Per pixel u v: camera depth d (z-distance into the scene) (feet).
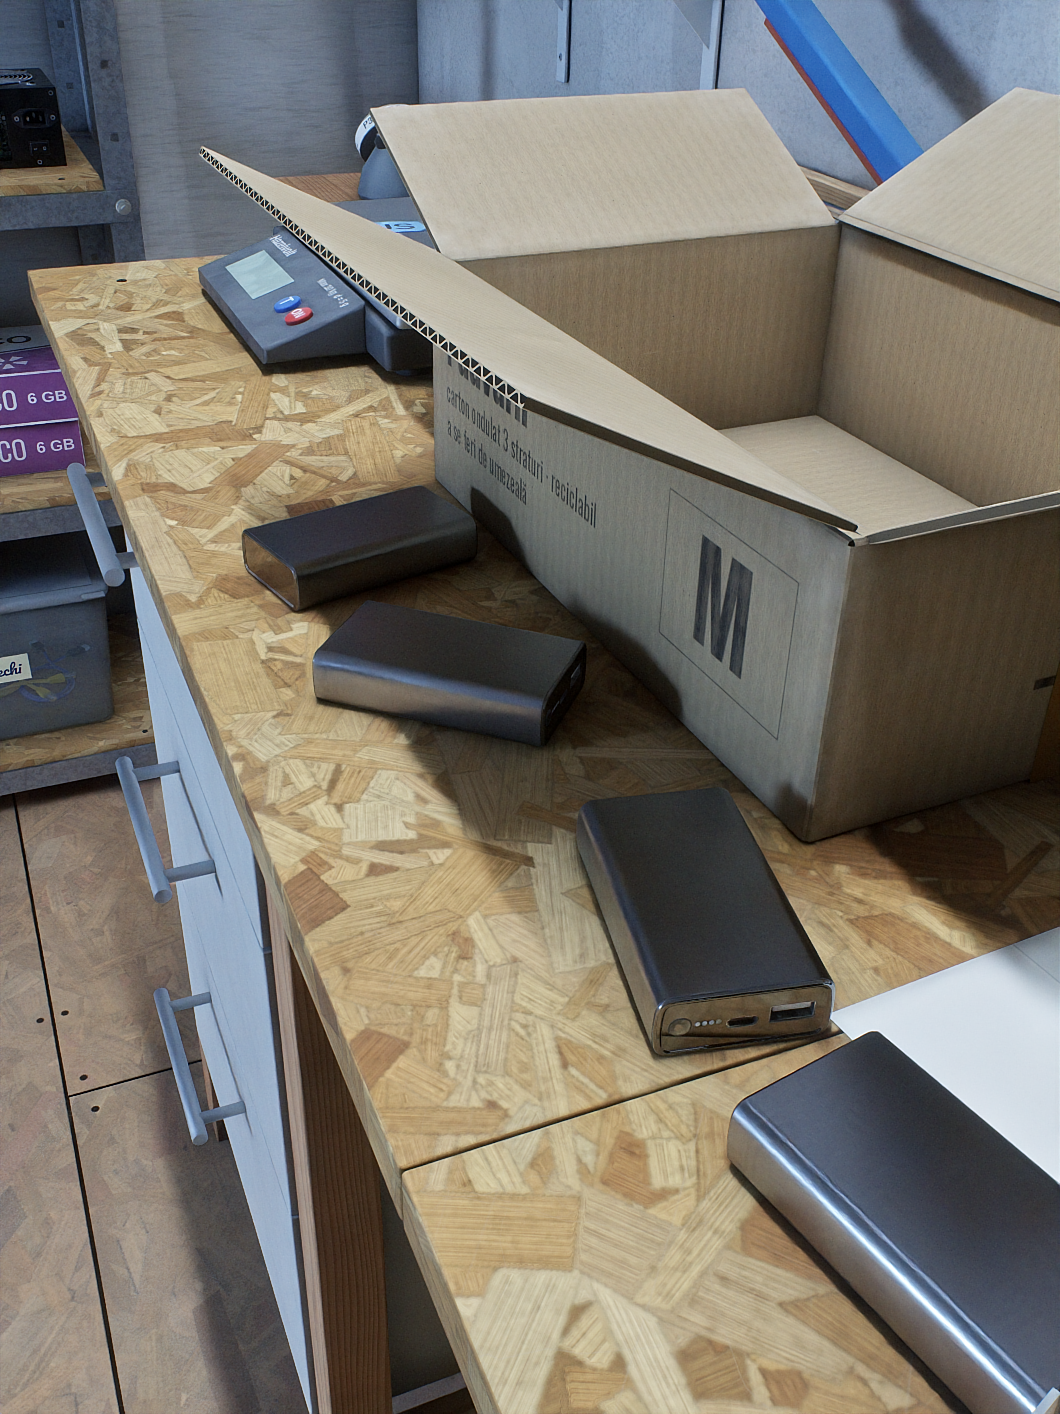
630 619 1.796
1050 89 3.075
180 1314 4.297
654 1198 1.126
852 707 1.445
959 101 3.345
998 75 3.212
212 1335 4.240
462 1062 1.247
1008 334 2.148
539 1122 1.192
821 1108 1.115
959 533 1.386
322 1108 2.664
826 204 3.418
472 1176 1.141
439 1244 1.085
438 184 2.279
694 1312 1.040
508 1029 1.282
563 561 1.950
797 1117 1.106
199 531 2.181
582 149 2.410
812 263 2.472
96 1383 4.103
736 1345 1.018
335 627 1.926
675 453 1.204
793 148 4.007
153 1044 5.248
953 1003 1.319
